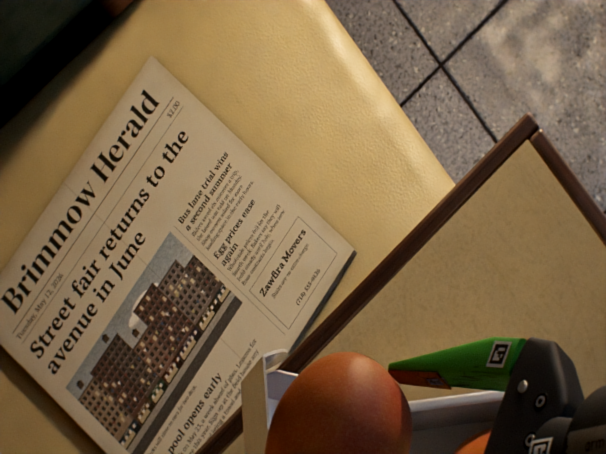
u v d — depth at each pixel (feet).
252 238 5.514
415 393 4.440
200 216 5.538
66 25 5.684
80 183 5.581
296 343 5.441
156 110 5.633
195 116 5.623
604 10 7.323
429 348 4.467
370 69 5.731
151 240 5.525
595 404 2.523
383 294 4.507
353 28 7.346
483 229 4.540
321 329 4.492
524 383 2.777
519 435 2.731
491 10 7.342
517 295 4.493
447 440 4.401
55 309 5.481
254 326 5.443
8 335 5.466
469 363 2.932
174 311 5.464
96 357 5.437
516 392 2.786
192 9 5.758
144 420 5.382
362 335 4.482
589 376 4.433
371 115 5.647
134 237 5.530
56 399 5.409
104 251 5.522
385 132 5.632
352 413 2.967
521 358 2.819
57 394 5.413
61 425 5.412
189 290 5.479
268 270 5.486
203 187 5.562
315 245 5.500
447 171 7.174
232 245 5.511
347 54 5.721
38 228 5.549
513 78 7.263
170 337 5.444
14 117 5.733
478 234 4.537
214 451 4.424
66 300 5.487
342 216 5.549
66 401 5.406
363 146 5.617
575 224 4.534
